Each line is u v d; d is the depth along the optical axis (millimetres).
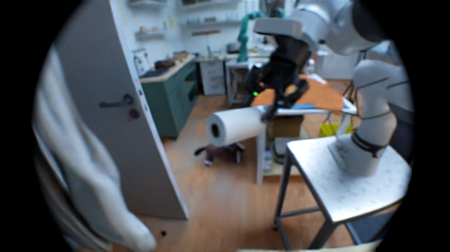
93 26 574
